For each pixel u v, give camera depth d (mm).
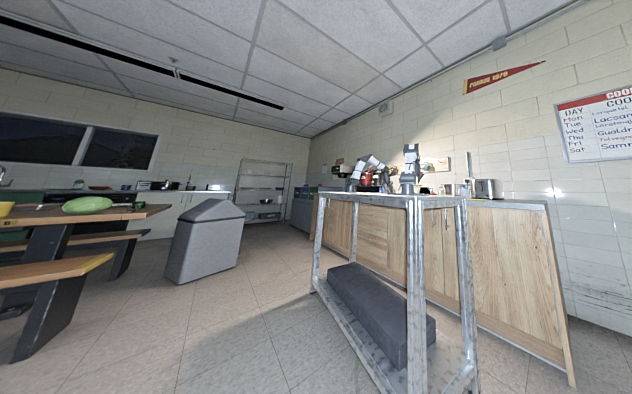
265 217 3430
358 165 1353
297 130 4115
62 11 1395
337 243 1922
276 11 1366
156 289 1212
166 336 832
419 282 508
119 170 2548
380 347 666
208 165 3235
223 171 3372
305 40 1627
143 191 2306
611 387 645
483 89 1615
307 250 2040
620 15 1084
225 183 3371
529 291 767
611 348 809
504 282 833
